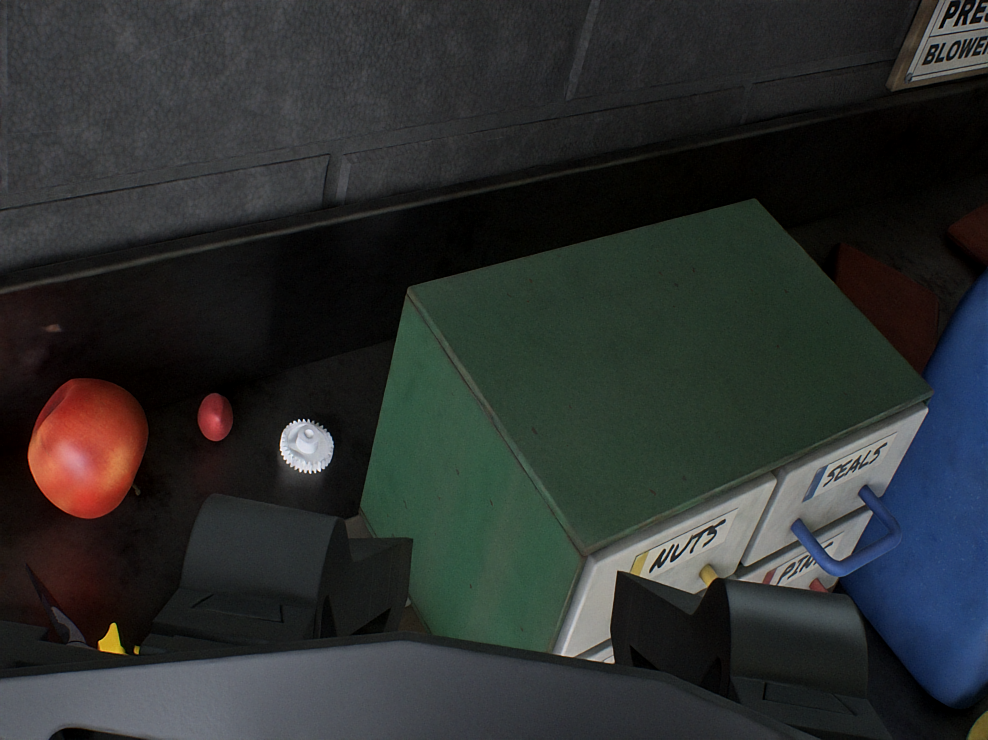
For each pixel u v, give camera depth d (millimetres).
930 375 723
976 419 699
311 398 788
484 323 594
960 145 1216
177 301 705
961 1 1077
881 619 780
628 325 626
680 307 650
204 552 162
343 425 780
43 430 639
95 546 667
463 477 583
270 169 726
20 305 640
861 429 635
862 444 632
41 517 669
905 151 1151
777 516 616
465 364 570
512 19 775
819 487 628
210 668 122
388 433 637
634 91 899
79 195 659
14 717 123
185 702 122
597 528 524
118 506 689
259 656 122
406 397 615
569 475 541
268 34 668
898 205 1188
